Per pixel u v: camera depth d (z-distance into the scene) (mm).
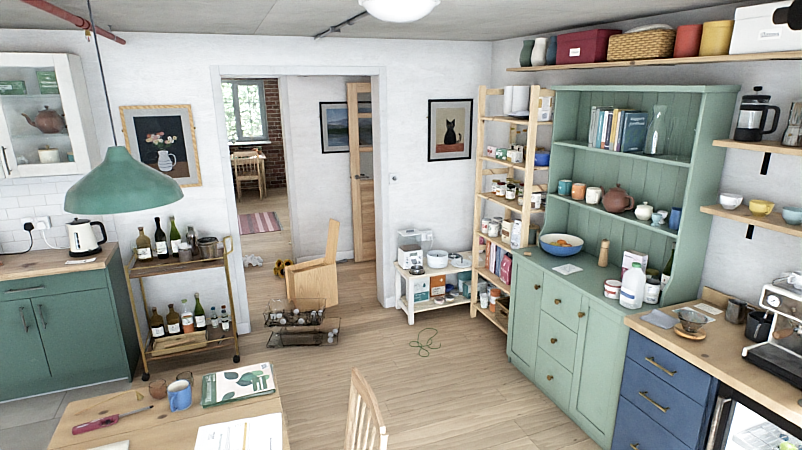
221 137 3373
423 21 2620
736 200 2023
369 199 5211
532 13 2351
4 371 2926
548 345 2916
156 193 1387
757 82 2036
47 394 3111
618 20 2645
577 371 2685
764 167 2043
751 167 2100
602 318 2459
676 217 2304
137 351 3494
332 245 4256
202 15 2328
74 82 2762
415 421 2834
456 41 3813
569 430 2751
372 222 5303
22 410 2959
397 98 3768
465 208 4289
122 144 3168
